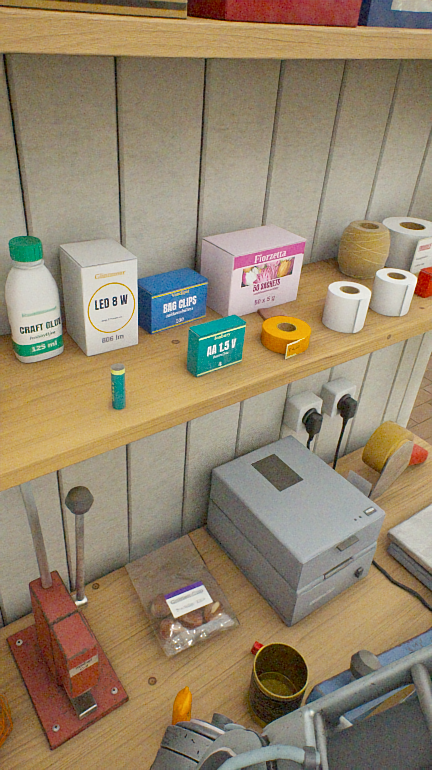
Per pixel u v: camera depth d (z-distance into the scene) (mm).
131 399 598
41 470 520
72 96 604
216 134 729
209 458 1070
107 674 865
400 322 791
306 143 825
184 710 743
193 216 772
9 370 628
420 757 262
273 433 1158
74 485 895
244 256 723
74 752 787
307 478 1023
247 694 857
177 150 708
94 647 738
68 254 627
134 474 967
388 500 1230
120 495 972
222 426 1044
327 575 944
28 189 625
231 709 846
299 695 777
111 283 629
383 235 875
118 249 644
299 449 1089
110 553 1037
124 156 671
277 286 791
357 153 896
